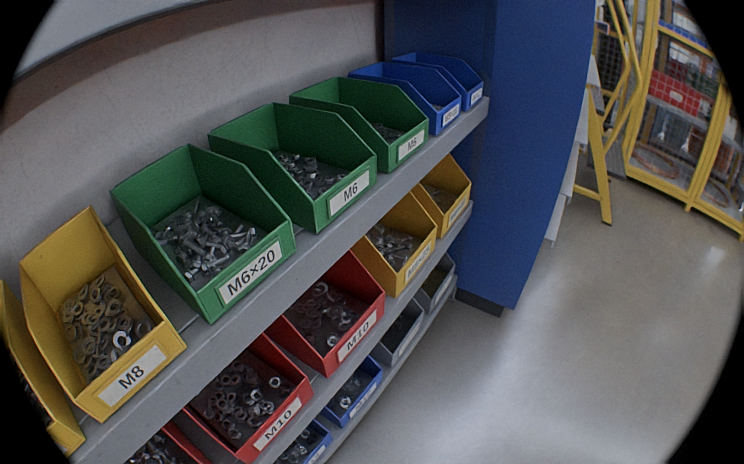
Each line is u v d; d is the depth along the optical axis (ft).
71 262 0.781
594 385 2.497
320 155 1.367
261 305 0.910
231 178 1.005
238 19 1.424
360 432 2.413
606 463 1.825
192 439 1.230
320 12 1.857
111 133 1.112
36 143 0.798
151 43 1.102
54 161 0.902
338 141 1.273
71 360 0.615
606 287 3.443
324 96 1.599
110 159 1.149
